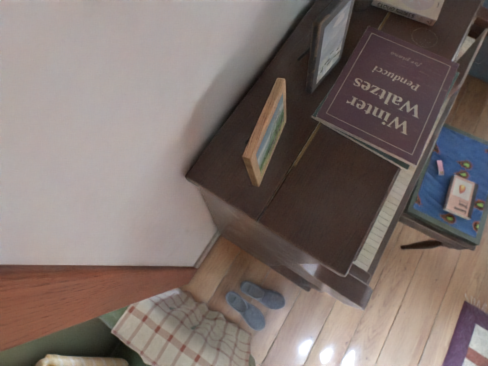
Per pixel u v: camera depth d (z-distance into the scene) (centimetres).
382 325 152.7
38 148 23.7
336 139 57.9
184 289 158.9
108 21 22.9
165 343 96.7
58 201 29.5
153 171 45.6
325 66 58.4
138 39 26.9
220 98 53.9
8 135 20.8
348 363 147.1
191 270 138.6
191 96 43.0
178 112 42.1
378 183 54.9
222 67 47.0
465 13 68.7
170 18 29.2
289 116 59.7
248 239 99.0
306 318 153.9
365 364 146.9
